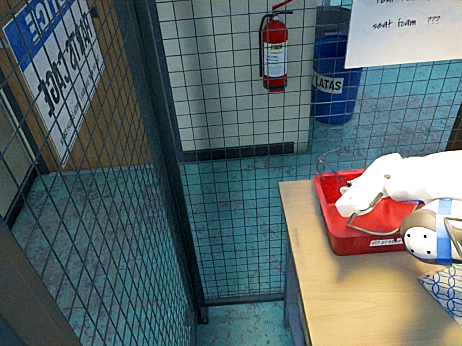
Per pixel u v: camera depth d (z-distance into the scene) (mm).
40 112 575
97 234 2551
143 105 1200
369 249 1173
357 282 1127
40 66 588
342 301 1087
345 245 1151
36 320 432
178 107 2729
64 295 2229
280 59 2364
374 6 1105
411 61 1216
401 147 2989
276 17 2246
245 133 2893
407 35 1163
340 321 1045
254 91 2679
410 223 741
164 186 1437
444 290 1085
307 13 2366
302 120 2845
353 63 1211
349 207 877
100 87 2606
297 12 2360
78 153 2934
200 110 2753
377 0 1096
